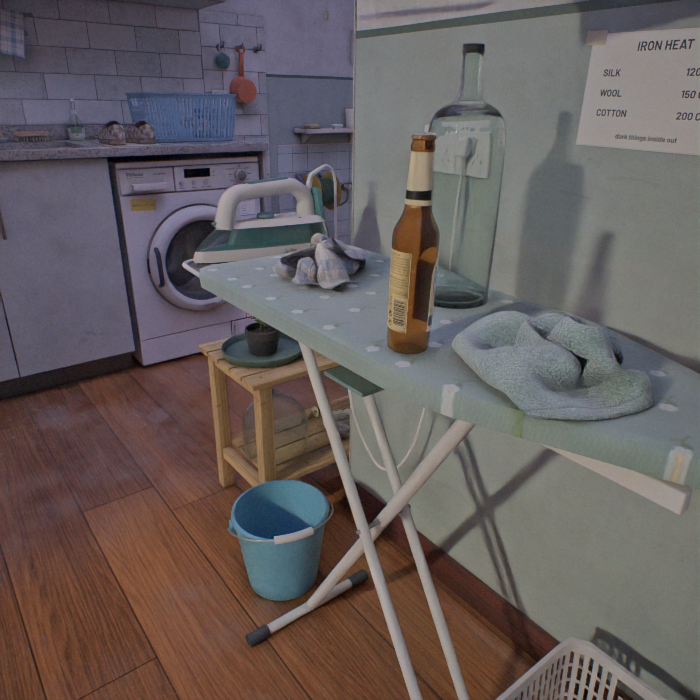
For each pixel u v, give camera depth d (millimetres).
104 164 2110
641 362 629
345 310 776
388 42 1141
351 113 3255
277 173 3195
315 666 1179
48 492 1693
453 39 1016
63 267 2135
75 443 1937
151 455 1876
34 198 2008
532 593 1175
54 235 2083
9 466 1811
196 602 1327
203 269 960
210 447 1924
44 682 1140
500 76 959
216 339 2649
